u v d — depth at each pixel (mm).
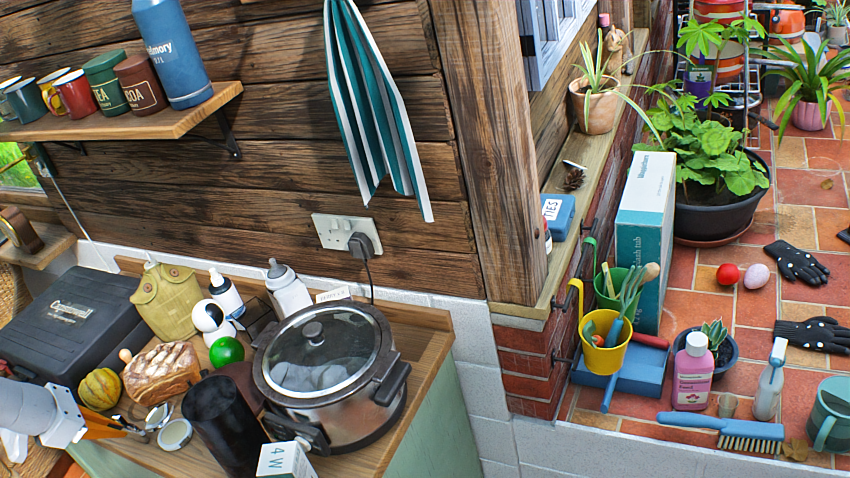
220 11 1014
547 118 1457
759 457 1143
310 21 952
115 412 1260
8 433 807
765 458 1138
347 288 1231
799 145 1993
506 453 1496
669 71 2686
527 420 1401
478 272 1142
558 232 1260
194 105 1021
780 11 2163
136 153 1380
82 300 1440
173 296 1339
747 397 1264
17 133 1210
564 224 1256
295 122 1102
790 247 1576
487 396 1375
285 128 1122
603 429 1294
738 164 1540
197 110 1006
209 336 1342
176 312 1357
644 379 1312
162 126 982
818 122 2015
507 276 1115
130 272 1731
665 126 1762
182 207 1435
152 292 1308
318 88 1030
